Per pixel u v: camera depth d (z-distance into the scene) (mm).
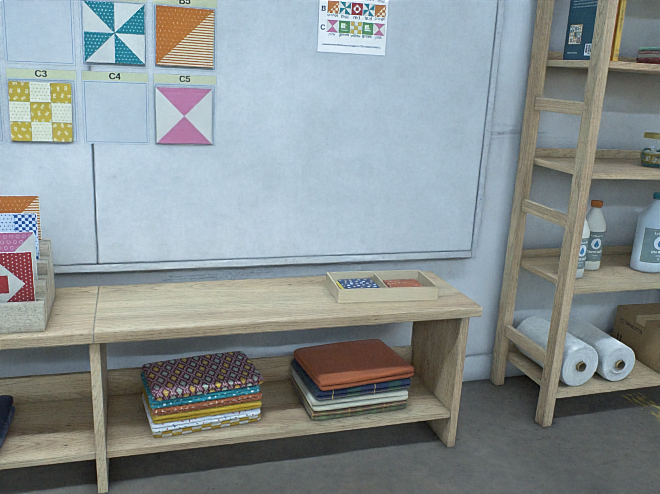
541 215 2086
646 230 2155
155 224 1861
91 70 1701
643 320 2323
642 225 2164
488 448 1966
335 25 1855
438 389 2006
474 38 1991
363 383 1844
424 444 1971
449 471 1842
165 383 1724
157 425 1697
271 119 1877
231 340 2085
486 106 2071
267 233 1968
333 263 2116
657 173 1960
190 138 1817
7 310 1483
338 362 1907
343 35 1869
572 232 1928
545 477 1834
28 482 1690
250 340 2105
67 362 1947
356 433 2012
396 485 1767
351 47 1886
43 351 1917
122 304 1716
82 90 1706
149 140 1793
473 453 1936
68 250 1809
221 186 1887
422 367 2114
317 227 2010
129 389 1931
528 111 2122
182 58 1752
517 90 2141
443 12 1940
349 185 2003
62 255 1808
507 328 2298
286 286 1926
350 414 1869
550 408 2087
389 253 2112
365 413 1886
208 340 2062
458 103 2035
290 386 2036
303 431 1801
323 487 1743
